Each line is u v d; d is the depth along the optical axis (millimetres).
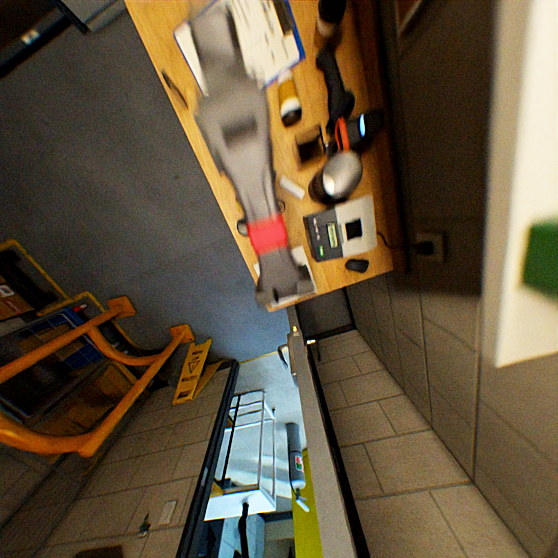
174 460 1293
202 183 1387
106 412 2125
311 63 484
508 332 190
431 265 529
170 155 1320
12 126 1269
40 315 1883
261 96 161
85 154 1326
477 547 615
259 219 204
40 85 1182
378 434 984
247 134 182
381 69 443
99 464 1477
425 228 502
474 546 618
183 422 1562
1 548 1211
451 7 290
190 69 490
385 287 861
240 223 546
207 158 571
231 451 2812
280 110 497
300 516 2245
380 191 599
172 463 1279
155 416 1757
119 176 1378
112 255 1620
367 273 710
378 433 987
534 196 140
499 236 162
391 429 981
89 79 1167
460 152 352
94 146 1306
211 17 167
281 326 1888
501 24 118
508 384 429
